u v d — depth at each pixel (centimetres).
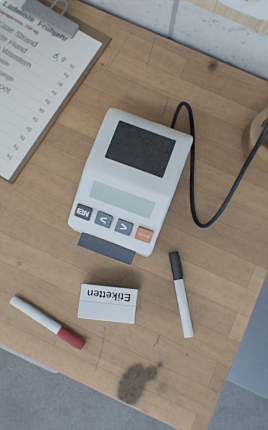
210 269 66.3
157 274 65.9
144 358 63.6
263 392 136.4
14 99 70.2
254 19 58.5
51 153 69.0
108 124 59.1
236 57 71.6
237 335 64.6
